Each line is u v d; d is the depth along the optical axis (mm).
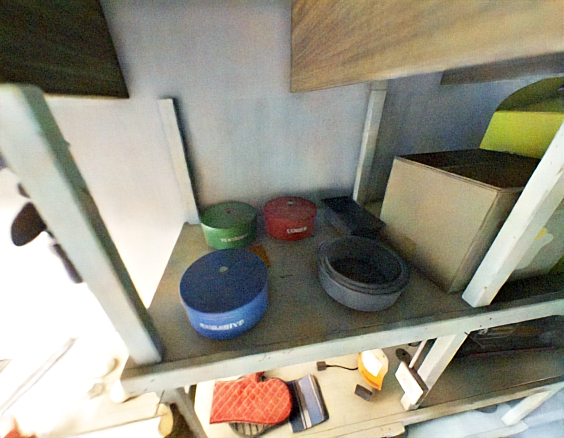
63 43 408
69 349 1041
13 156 206
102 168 736
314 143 807
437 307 474
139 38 592
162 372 381
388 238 682
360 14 301
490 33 156
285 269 602
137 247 903
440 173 484
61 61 399
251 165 810
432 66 213
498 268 417
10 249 823
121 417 786
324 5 405
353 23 320
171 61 627
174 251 699
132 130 696
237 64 654
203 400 784
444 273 501
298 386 804
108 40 565
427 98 791
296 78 625
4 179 707
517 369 829
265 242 722
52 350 1040
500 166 485
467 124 865
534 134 551
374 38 278
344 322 452
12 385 913
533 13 133
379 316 461
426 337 463
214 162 784
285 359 418
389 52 255
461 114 841
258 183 849
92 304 1012
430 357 604
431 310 468
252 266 493
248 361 402
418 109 805
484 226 410
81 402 832
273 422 695
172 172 778
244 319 418
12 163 208
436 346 580
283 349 407
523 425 1078
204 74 654
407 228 599
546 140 530
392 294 431
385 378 821
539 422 1296
